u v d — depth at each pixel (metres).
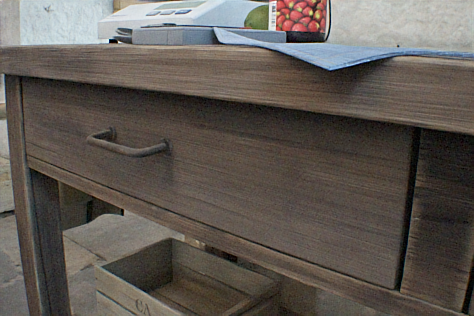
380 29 0.916
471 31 0.797
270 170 0.403
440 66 0.255
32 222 0.767
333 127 0.356
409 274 0.334
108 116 0.555
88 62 0.492
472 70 0.243
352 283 0.368
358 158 0.346
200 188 0.466
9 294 1.464
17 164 0.757
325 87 0.308
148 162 0.516
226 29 0.493
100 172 0.586
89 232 2.013
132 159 0.535
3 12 2.094
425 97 0.264
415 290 0.332
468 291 0.313
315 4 0.559
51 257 0.804
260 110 0.401
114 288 0.787
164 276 0.951
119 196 0.571
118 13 0.852
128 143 0.535
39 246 0.783
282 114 0.386
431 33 0.848
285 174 0.393
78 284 1.570
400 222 0.331
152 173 0.514
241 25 0.762
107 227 2.076
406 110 0.273
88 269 1.683
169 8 0.766
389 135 0.326
